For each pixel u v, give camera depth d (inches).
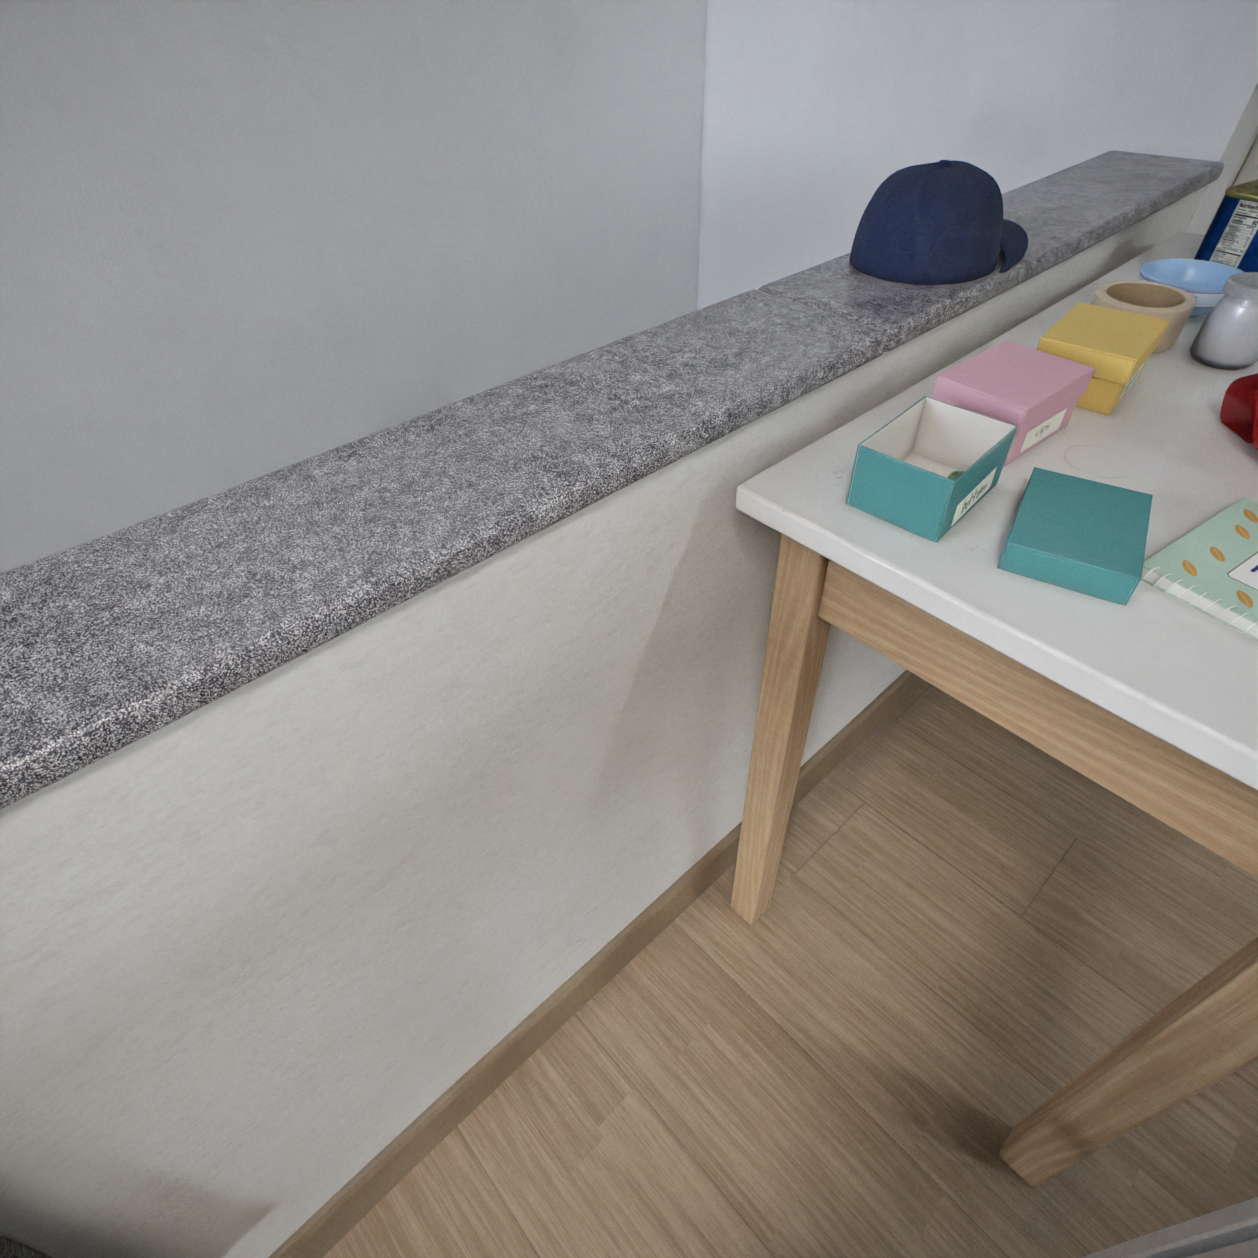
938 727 54.05
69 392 46.28
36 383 45.00
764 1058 38.21
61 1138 19.20
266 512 18.99
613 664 26.20
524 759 25.27
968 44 51.52
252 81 45.08
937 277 30.51
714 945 42.55
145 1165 22.02
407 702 20.01
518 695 23.27
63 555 17.72
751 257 72.82
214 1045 21.46
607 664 25.93
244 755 17.14
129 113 42.12
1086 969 41.35
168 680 14.71
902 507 21.83
